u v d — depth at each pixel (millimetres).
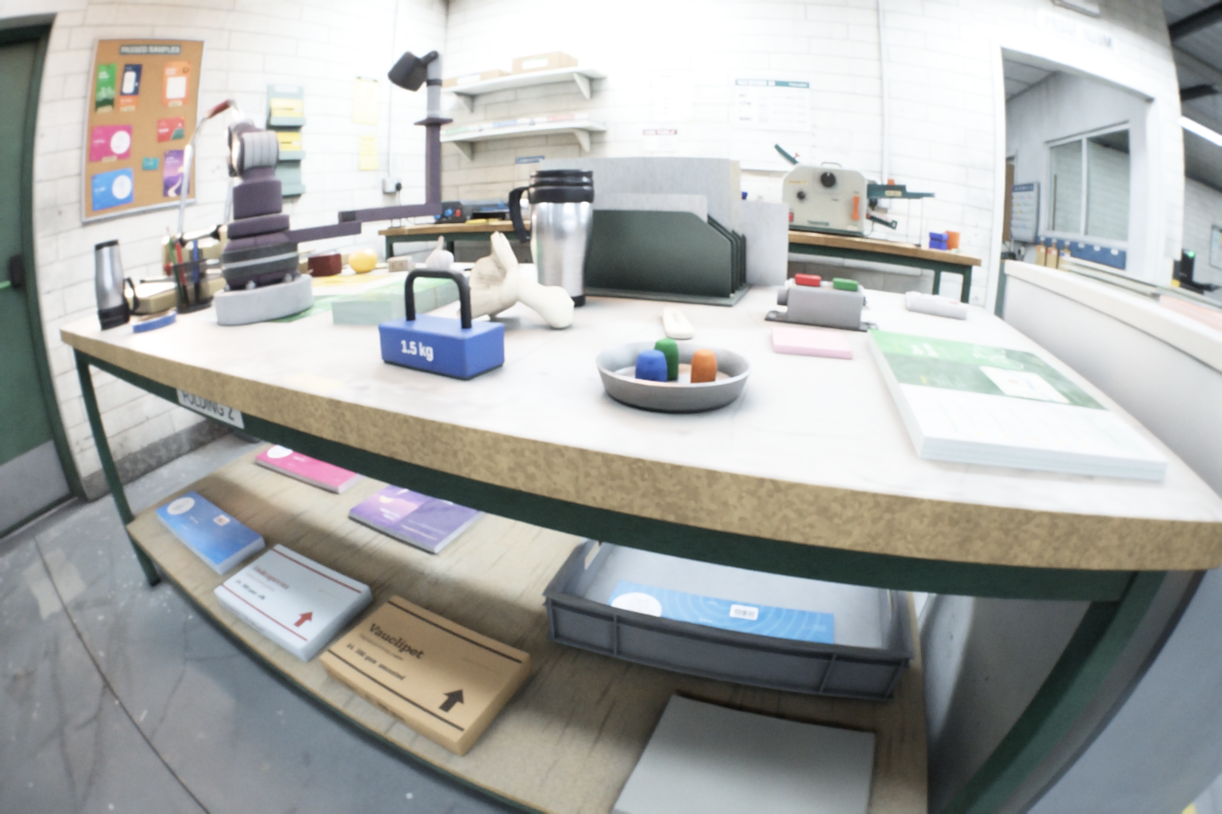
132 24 1085
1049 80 3251
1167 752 235
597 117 2840
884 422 337
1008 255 4344
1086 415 305
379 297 613
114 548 1161
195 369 456
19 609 711
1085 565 216
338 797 661
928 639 935
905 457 286
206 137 1701
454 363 405
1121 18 1518
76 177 1116
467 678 723
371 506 1230
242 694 829
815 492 265
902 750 597
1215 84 2094
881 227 2615
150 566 1061
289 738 760
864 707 695
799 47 2435
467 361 401
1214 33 1637
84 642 756
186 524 1016
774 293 839
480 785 587
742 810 527
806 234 2096
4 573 796
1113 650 243
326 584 904
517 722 696
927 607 1009
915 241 2568
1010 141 4572
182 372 473
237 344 530
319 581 909
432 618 846
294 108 2127
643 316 640
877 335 519
